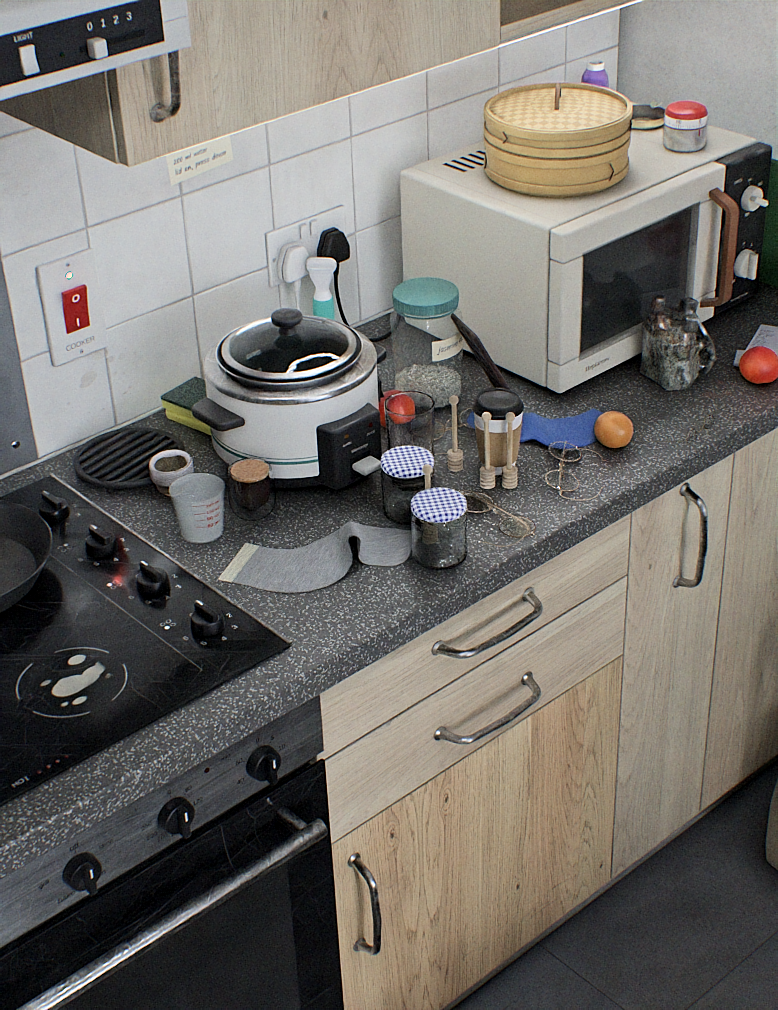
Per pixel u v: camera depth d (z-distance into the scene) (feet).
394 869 7.025
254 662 5.934
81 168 6.765
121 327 7.237
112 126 5.601
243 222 7.470
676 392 7.541
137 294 7.223
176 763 5.607
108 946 5.834
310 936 6.669
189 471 6.869
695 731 8.419
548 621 7.063
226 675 5.874
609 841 8.263
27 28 4.620
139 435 7.296
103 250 7.005
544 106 7.380
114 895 5.745
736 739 8.782
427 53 6.368
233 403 6.683
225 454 6.893
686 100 8.549
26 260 6.762
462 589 6.329
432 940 7.477
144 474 6.999
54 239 6.822
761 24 8.004
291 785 6.180
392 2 6.143
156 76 5.562
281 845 6.013
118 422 7.443
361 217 7.962
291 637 6.081
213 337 7.626
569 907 8.256
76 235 6.881
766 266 8.383
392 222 8.122
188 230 7.273
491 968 7.961
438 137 8.100
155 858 5.877
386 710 6.522
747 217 7.919
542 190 7.298
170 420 7.486
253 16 5.735
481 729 6.825
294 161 7.530
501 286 7.471
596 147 7.209
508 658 6.968
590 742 7.730
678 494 7.370
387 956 7.270
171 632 6.100
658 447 7.135
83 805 5.379
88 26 4.745
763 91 8.155
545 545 6.592
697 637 8.029
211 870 6.058
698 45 8.347
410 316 7.237
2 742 5.608
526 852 7.737
